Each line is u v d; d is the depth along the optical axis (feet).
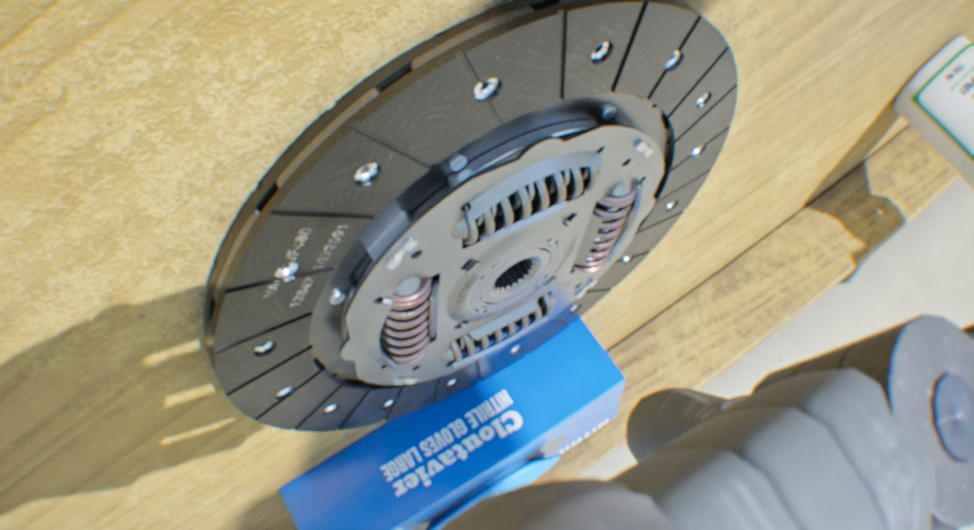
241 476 1.232
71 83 0.452
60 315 0.631
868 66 1.390
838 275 1.924
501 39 0.617
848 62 1.299
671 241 1.539
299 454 1.304
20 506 0.859
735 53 0.997
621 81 0.787
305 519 1.356
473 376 1.343
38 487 0.850
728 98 0.985
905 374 0.172
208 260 0.707
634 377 1.943
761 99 1.192
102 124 0.498
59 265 0.581
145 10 0.446
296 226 0.668
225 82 0.542
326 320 0.877
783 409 0.166
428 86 0.614
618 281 1.377
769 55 1.067
